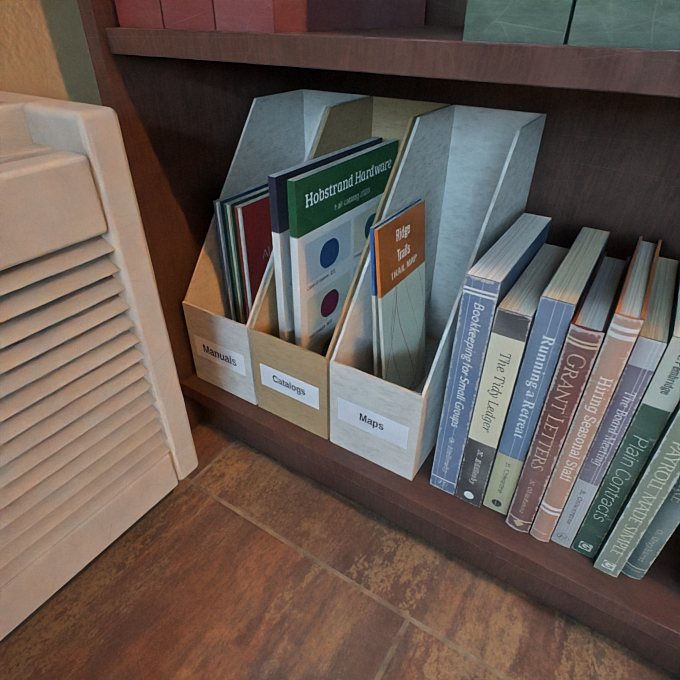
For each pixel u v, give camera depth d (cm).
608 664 43.3
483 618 46.6
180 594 48.2
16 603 38.0
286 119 61.3
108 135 32.5
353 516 55.9
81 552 42.1
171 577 49.7
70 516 41.0
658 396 32.4
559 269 37.2
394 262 47.7
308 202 45.0
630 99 47.3
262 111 57.3
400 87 58.9
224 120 54.7
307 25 36.2
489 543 44.1
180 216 53.7
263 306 52.2
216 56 35.9
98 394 39.2
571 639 45.0
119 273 37.1
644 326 32.1
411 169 48.6
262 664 43.1
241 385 58.0
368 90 61.3
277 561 51.2
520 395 38.5
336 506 57.0
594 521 40.2
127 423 43.2
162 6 37.6
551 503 40.9
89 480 40.6
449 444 44.6
